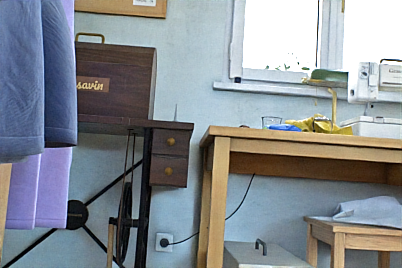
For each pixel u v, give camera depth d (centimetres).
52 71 50.5
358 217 150.0
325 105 190.5
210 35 191.4
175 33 190.8
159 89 188.0
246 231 183.5
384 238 136.7
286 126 136.7
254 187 185.5
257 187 185.6
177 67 189.3
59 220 92.9
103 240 180.6
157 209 182.8
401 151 131.1
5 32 36.4
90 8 188.6
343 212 149.1
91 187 182.5
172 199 183.5
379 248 136.4
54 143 56.1
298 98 190.3
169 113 187.1
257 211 184.5
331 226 135.6
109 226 157.5
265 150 129.3
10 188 81.5
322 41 194.7
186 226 182.6
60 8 53.5
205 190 176.8
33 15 40.7
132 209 182.4
